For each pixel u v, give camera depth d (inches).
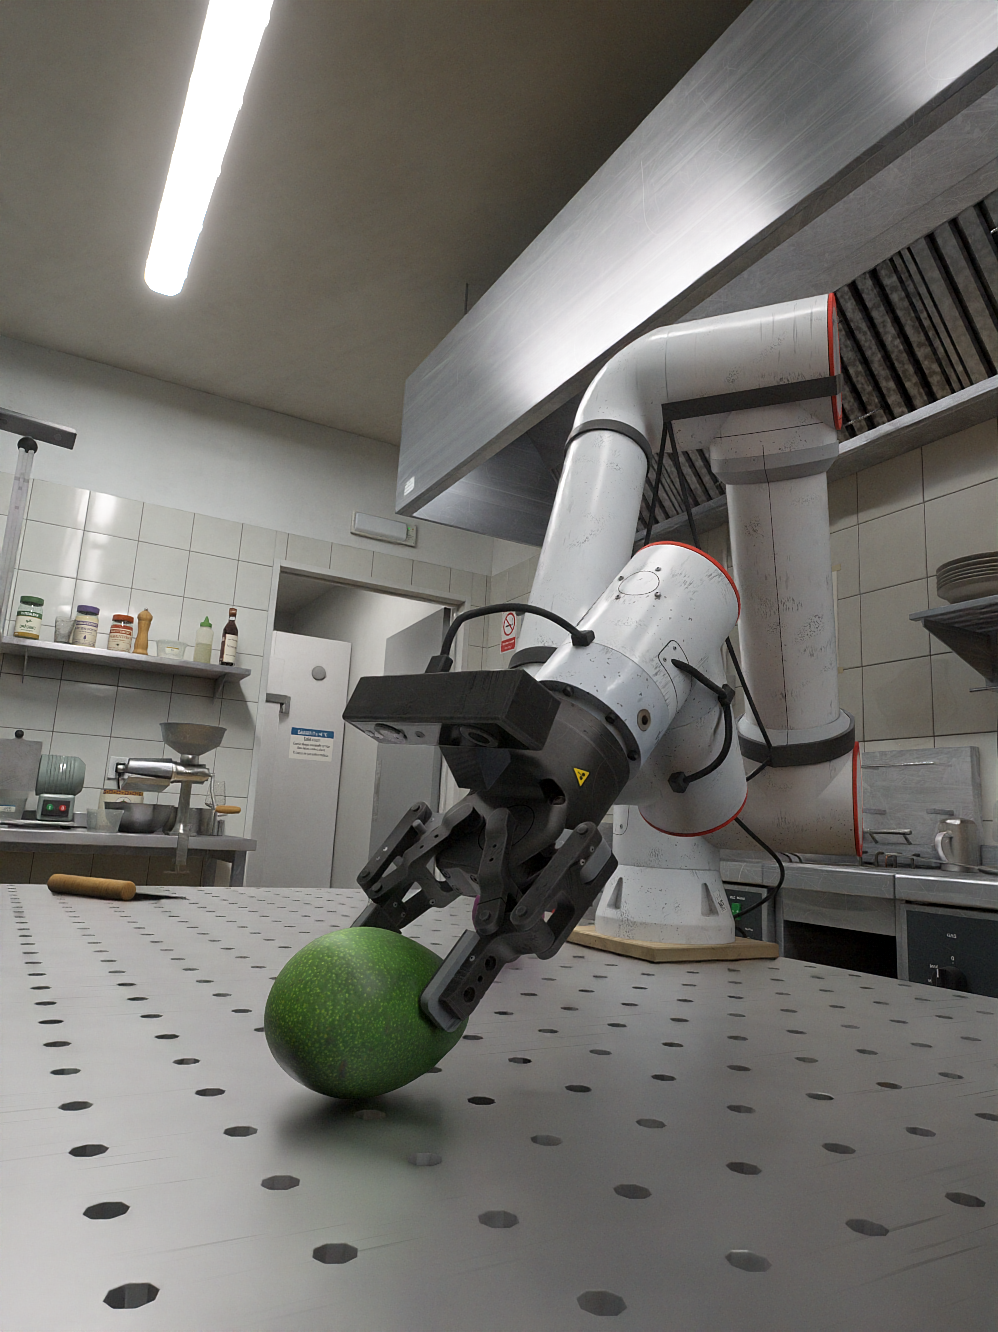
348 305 121.31
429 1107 14.13
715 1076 16.93
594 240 78.62
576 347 78.74
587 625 19.49
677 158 68.77
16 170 98.90
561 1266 9.16
